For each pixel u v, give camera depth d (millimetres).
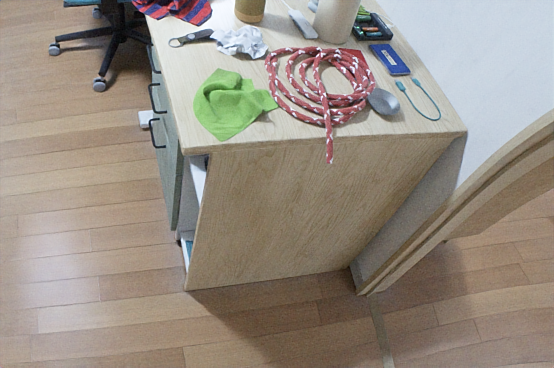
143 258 1497
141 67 1908
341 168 857
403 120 762
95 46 2005
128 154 1695
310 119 766
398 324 1286
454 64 746
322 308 1350
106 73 1910
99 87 1833
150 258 1495
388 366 1229
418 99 785
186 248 1432
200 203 1042
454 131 741
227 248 1166
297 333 1325
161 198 1595
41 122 1814
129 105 1809
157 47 903
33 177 1691
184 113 810
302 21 898
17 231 1594
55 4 2208
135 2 986
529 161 681
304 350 1297
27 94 1899
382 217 1074
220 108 802
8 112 1862
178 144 1062
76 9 2165
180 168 1151
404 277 1355
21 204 1642
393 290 1341
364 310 1326
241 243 1146
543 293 1254
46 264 1523
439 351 1220
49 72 1951
